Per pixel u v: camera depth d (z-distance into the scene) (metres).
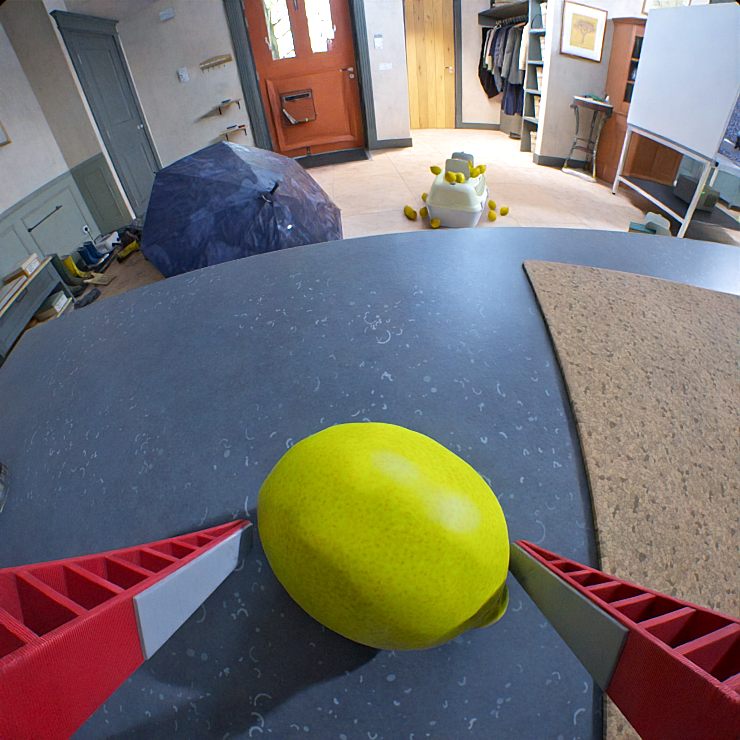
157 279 1.893
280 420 0.183
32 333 0.300
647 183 2.112
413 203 2.150
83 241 2.336
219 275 0.294
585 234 0.298
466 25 2.869
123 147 2.247
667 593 0.092
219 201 1.086
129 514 0.148
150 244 1.011
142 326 0.259
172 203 1.043
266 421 0.184
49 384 0.227
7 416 0.206
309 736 0.080
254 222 1.142
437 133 3.959
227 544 0.080
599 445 0.149
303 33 2.262
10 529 0.134
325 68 2.622
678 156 2.120
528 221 1.914
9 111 1.138
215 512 0.150
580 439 0.155
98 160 2.014
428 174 2.590
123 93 2.035
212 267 0.307
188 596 0.056
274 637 0.110
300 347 0.218
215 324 0.245
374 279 0.259
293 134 3.241
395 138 3.278
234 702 0.088
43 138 1.553
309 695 0.093
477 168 1.656
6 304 1.262
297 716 0.086
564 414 0.167
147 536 0.140
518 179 2.495
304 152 3.445
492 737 0.073
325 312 0.239
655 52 1.177
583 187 2.442
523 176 2.561
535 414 0.170
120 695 0.082
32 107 1.333
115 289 1.937
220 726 0.080
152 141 2.707
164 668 0.095
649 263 0.262
